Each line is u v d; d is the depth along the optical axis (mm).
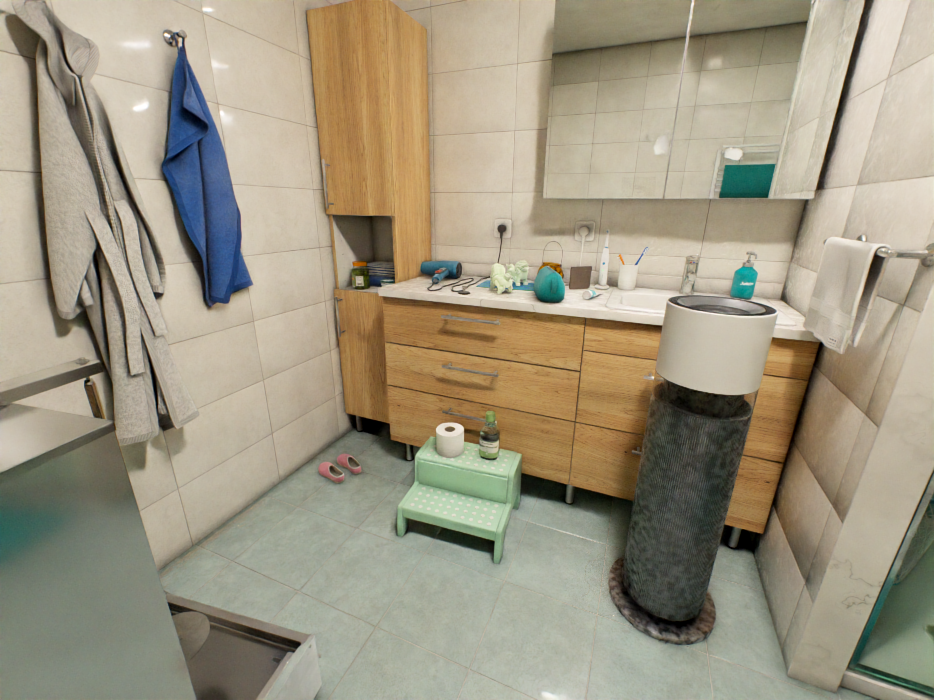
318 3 1688
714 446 1008
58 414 543
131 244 1085
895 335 854
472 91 1801
